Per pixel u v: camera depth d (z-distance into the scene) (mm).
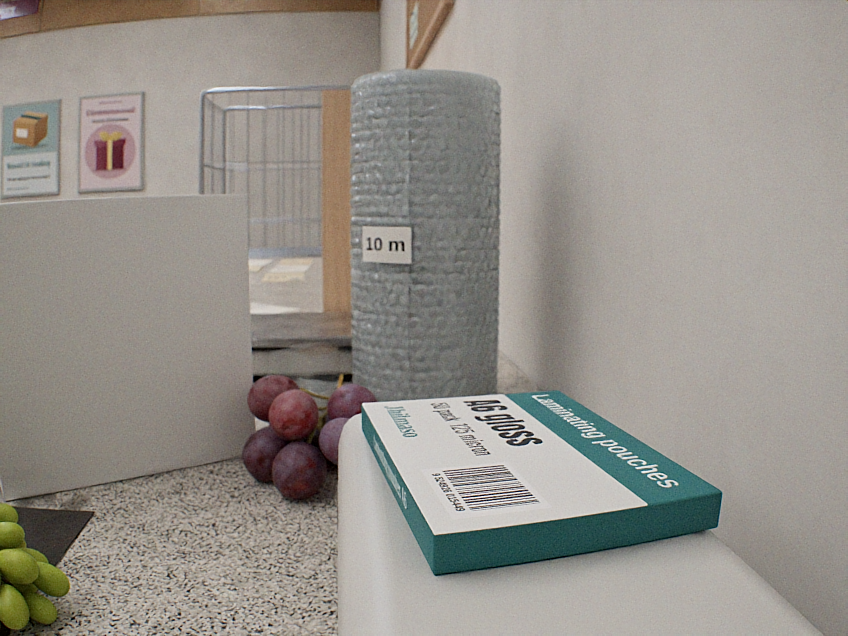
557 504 245
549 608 205
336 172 1211
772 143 321
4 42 3927
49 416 440
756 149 337
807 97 287
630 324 518
